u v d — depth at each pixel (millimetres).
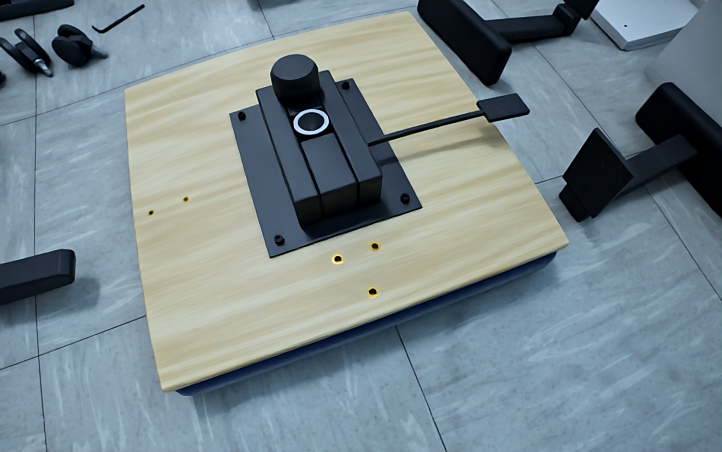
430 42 490
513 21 566
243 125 431
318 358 410
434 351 413
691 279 441
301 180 345
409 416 389
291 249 375
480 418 388
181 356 341
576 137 520
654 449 370
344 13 619
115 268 447
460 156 418
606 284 439
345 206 374
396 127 432
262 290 364
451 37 563
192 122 439
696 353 407
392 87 456
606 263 449
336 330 352
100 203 481
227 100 451
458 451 376
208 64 478
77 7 644
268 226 383
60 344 412
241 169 412
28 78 576
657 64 551
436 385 400
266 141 422
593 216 428
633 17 603
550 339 416
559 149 510
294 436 382
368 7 626
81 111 545
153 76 569
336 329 351
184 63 577
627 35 584
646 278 442
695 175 480
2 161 512
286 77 347
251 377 403
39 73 580
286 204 392
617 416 384
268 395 397
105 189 489
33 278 374
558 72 570
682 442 372
